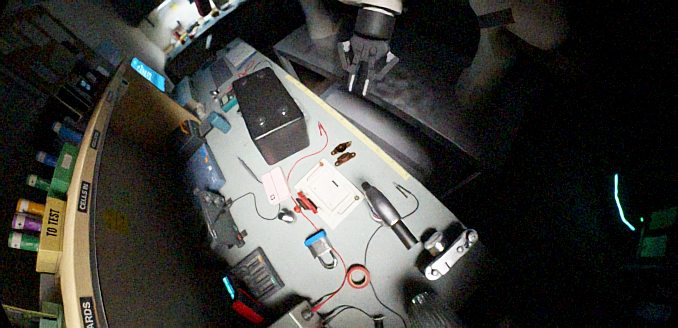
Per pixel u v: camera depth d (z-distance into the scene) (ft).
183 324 0.931
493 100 1.510
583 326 1.430
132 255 0.963
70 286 0.181
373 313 1.140
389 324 1.081
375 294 1.188
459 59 2.042
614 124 2.737
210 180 1.765
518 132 3.498
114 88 0.809
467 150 1.603
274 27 6.404
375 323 1.066
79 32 1.135
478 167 1.623
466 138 1.648
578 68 1.514
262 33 7.394
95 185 0.478
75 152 0.484
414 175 3.501
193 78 3.044
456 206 3.521
